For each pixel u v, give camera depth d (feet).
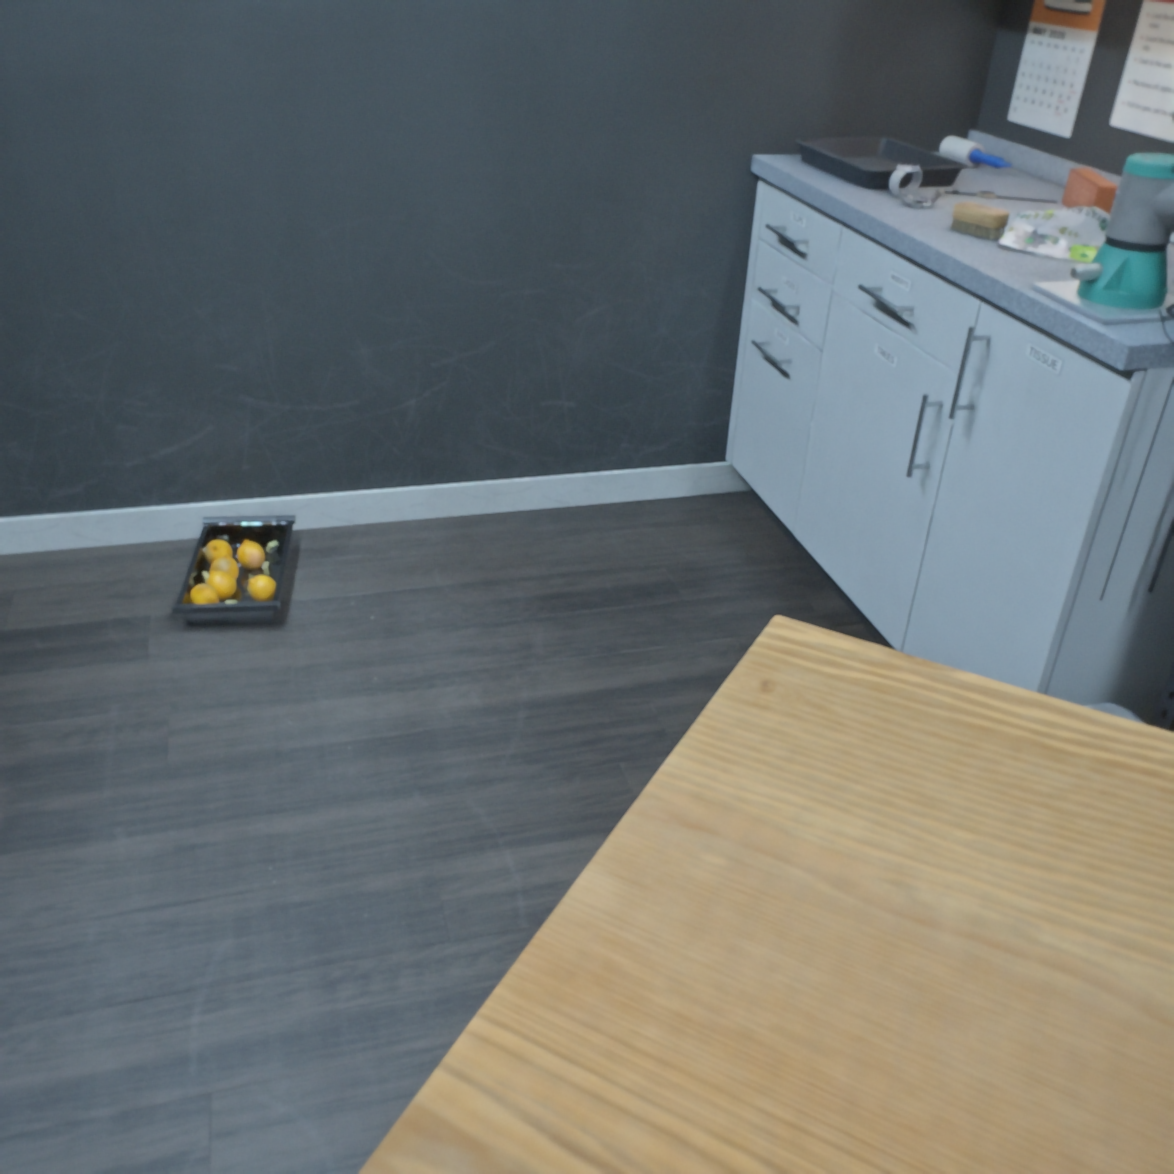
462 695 7.807
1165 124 7.622
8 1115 5.068
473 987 5.730
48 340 8.482
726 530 10.050
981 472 6.748
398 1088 5.238
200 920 6.031
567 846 6.604
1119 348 5.461
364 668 8.031
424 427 9.608
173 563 9.157
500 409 9.708
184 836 6.552
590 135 8.762
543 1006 2.078
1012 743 2.801
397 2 7.970
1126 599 6.266
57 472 8.991
